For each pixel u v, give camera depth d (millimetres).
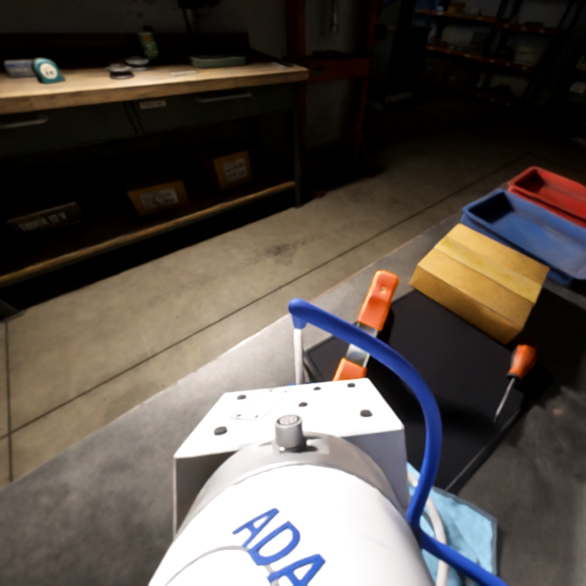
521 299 410
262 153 2408
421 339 405
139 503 261
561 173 2885
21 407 1044
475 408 342
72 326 1291
